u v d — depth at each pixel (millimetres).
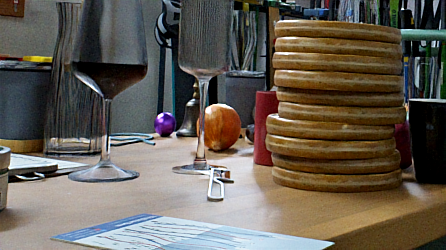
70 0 2716
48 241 514
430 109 867
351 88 781
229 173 881
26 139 981
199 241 529
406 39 1626
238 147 1169
